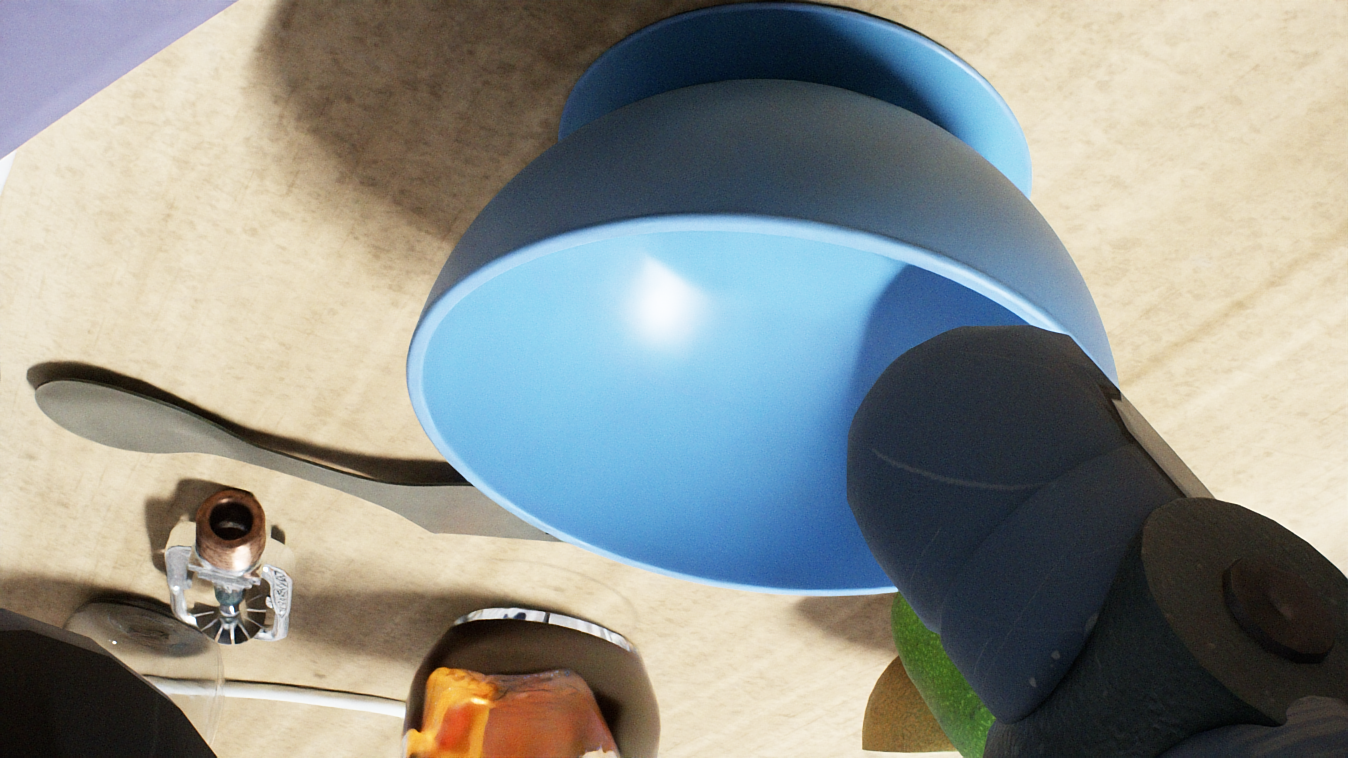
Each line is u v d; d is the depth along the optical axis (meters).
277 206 0.350
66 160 0.344
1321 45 0.266
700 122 0.250
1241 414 0.368
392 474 0.450
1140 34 0.272
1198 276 0.327
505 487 0.319
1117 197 0.310
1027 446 0.078
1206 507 0.076
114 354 0.415
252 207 0.351
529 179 0.261
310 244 0.361
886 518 0.082
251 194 0.347
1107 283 0.334
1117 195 0.309
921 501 0.080
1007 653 0.076
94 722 0.071
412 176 0.335
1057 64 0.282
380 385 0.410
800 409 0.344
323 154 0.332
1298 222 0.307
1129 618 0.070
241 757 0.711
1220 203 0.306
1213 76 0.277
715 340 0.341
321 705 0.629
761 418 0.345
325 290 0.376
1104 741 0.071
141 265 0.377
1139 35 0.272
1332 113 0.280
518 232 0.250
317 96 0.317
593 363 0.334
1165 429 0.378
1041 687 0.075
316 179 0.340
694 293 0.336
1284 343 0.342
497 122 0.317
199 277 0.378
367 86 0.312
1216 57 0.273
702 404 0.344
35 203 0.360
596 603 0.505
